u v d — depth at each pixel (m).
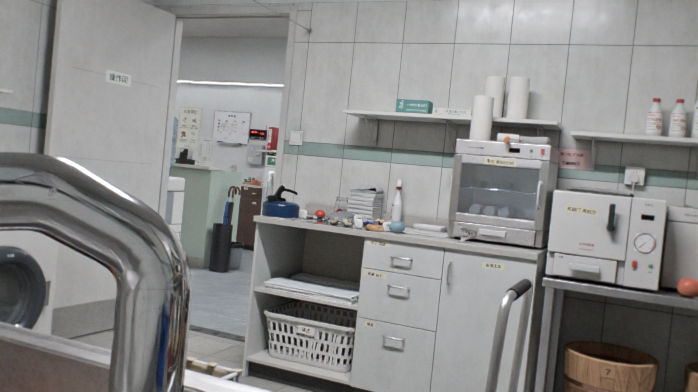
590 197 2.732
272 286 3.389
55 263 3.085
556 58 3.360
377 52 3.756
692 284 2.609
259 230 3.414
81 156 3.729
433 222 3.584
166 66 4.281
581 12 3.315
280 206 3.345
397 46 3.708
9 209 0.161
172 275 0.178
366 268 3.138
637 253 2.660
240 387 0.606
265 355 3.481
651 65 3.181
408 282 3.050
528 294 1.832
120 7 3.880
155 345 0.176
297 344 3.386
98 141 3.830
